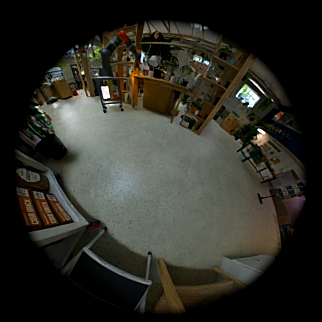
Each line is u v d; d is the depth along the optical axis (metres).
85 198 0.359
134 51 0.390
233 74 0.400
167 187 0.593
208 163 0.962
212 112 0.948
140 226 0.387
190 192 0.624
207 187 0.712
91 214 0.326
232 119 3.665
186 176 0.712
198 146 1.142
